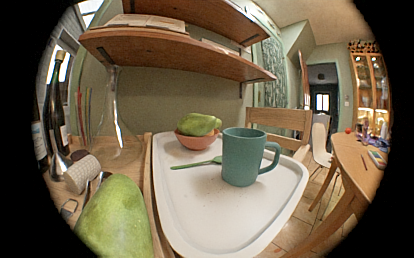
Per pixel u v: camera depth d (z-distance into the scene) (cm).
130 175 14.6
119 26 14.3
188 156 23.8
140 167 18.3
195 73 51.8
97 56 17.7
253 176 13.1
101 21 17.9
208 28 50.4
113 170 14.0
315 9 44.7
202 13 37.2
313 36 98.8
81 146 16.5
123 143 28.7
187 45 25.5
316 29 79.6
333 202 30.9
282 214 5.8
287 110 37.1
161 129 45.4
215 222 7.3
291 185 11.4
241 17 38.5
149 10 28.5
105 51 17.3
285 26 109.0
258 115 50.8
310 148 171.6
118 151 22.6
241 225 6.7
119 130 34.4
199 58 34.8
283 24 106.7
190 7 32.3
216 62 38.4
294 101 150.7
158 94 43.2
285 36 115.8
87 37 8.4
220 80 60.6
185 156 23.6
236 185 13.2
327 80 262.7
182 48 27.0
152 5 25.9
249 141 12.1
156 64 37.1
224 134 14.4
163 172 16.1
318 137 68.5
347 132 35.4
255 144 12.1
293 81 145.2
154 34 19.1
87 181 5.9
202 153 26.0
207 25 47.5
